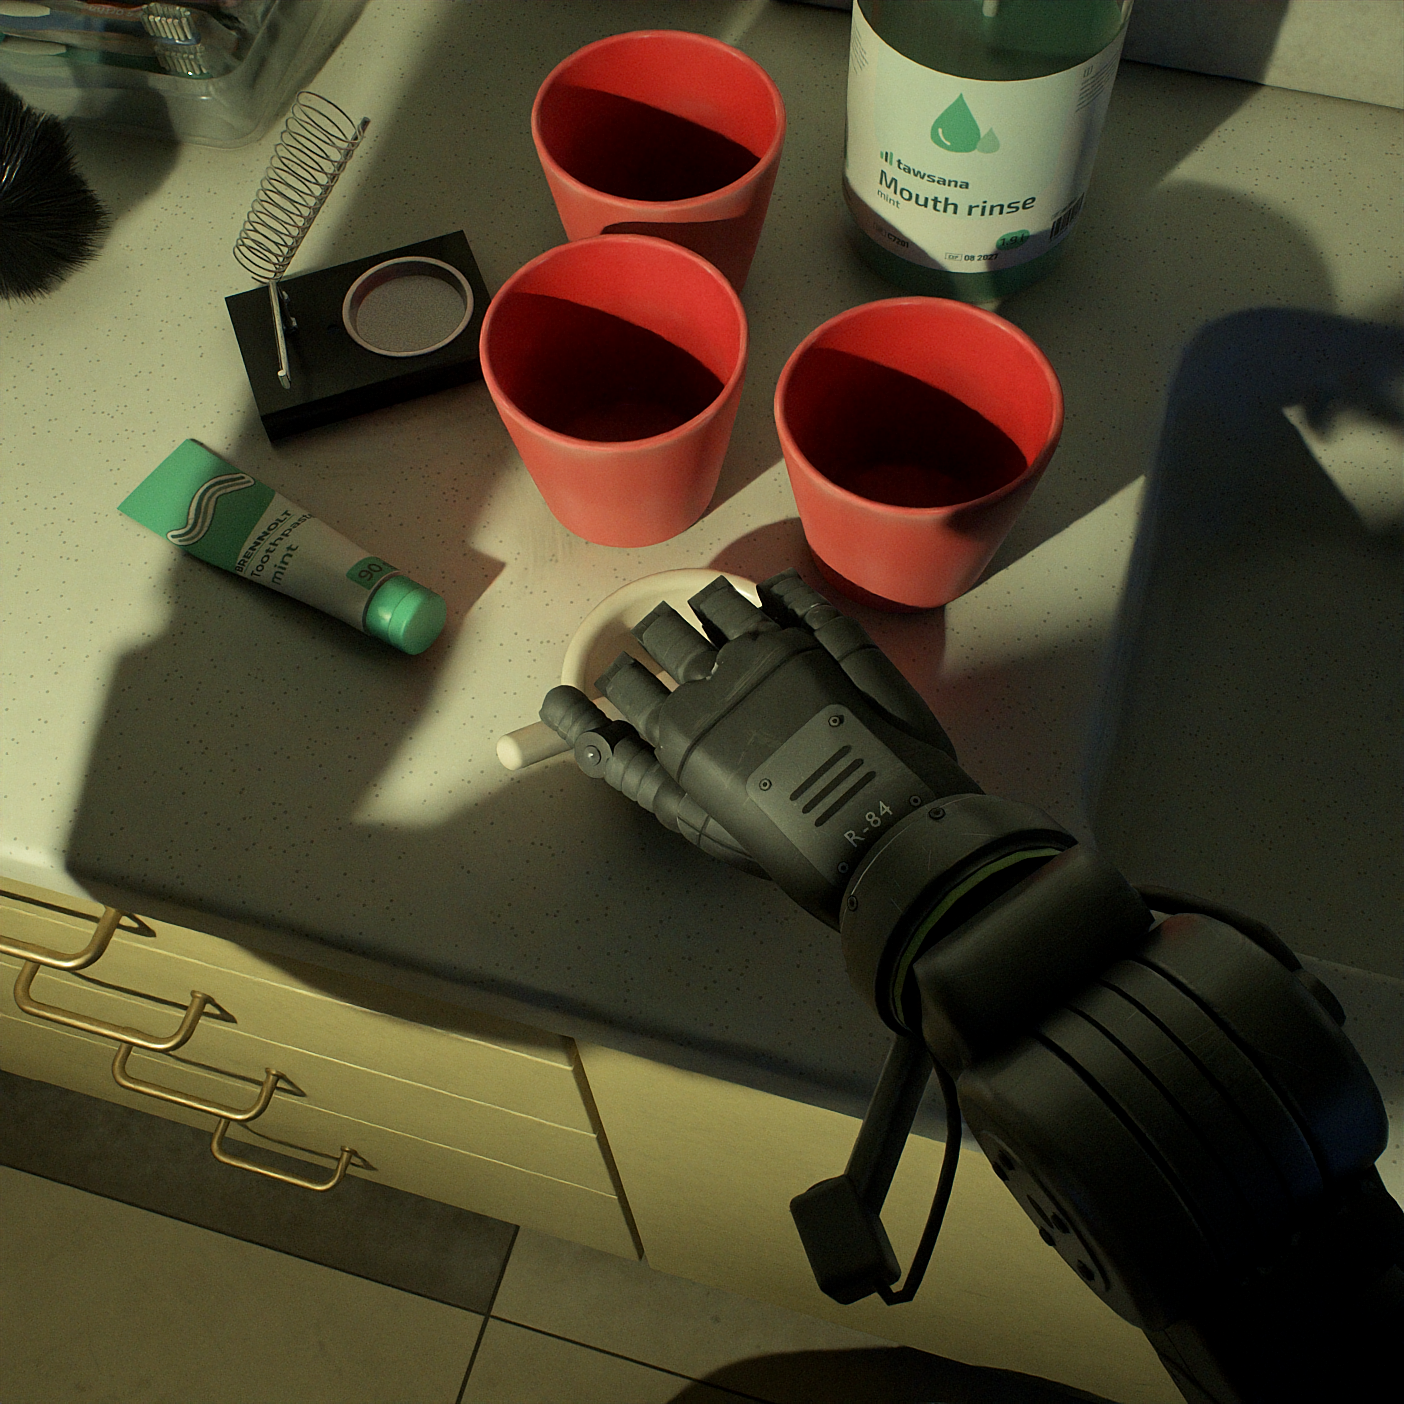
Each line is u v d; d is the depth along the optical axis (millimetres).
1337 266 783
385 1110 1039
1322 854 792
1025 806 407
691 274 677
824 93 846
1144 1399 1172
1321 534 866
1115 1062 342
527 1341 1386
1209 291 778
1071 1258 363
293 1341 1391
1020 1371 1224
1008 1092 347
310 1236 1430
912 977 399
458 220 813
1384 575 858
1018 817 399
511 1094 888
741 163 762
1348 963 762
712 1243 1122
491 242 806
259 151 839
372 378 750
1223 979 346
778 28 869
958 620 701
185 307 793
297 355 757
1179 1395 1114
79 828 669
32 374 777
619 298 700
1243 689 831
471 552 724
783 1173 865
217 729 687
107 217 792
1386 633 845
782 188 817
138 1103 1331
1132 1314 346
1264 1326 341
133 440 758
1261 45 817
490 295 791
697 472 671
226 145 842
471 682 694
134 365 778
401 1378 1375
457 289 779
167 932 792
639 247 679
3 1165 1467
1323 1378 346
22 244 768
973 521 621
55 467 752
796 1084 625
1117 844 792
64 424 763
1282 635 845
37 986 1012
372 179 828
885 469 728
